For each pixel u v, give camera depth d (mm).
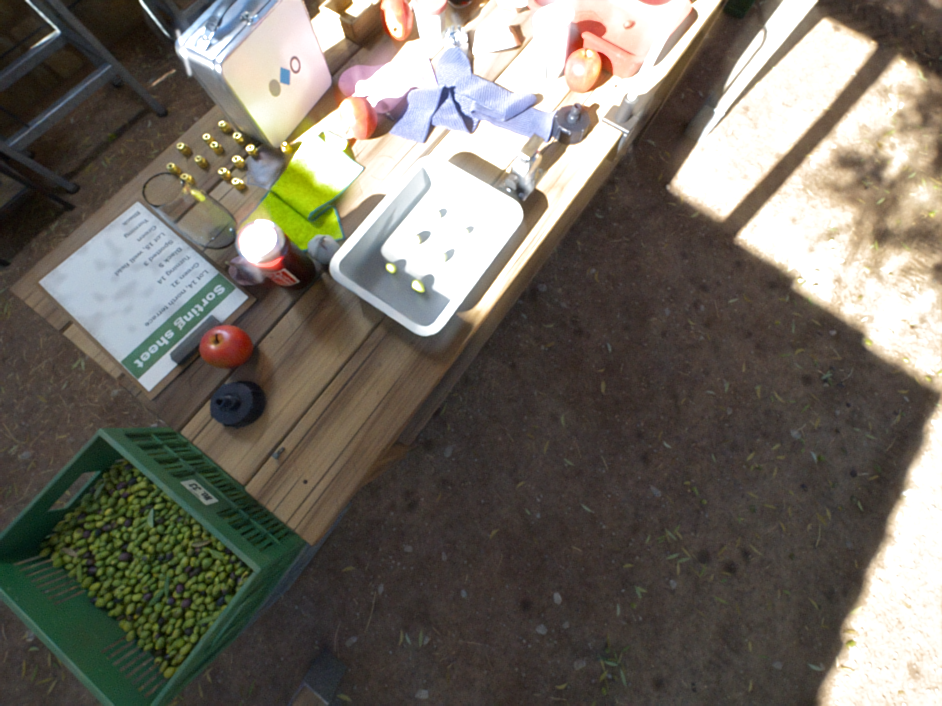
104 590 772
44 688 1139
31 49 1477
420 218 587
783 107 1722
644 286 1488
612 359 1408
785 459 1314
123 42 1826
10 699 1132
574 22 697
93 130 1689
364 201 600
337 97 656
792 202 1589
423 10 630
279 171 614
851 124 1697
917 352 1416
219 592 783
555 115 615
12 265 1509
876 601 1199
